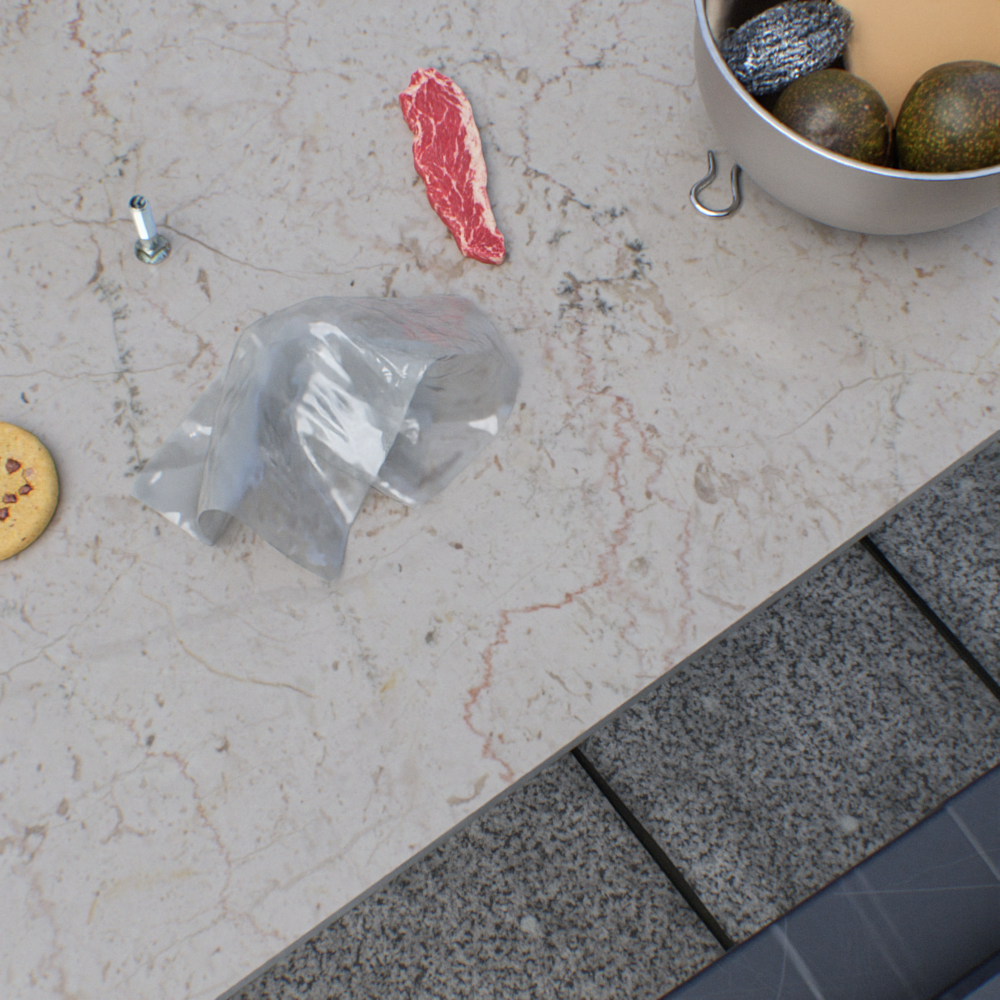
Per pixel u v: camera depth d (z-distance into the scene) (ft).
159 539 3.040
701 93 3.174
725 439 3.144
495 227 3.274
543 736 2.917
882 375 3.204
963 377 3.207
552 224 3.315
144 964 2.752
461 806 2.866
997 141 3.057
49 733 2.898
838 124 3.081
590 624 2.998
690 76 3.461
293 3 3.509
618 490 3.099
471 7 3.516
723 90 3.033
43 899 2.789
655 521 3.077
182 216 3.303
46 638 2.963
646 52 3.482
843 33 3.205
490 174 3.357
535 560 3.042
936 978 1.861
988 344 3.236
